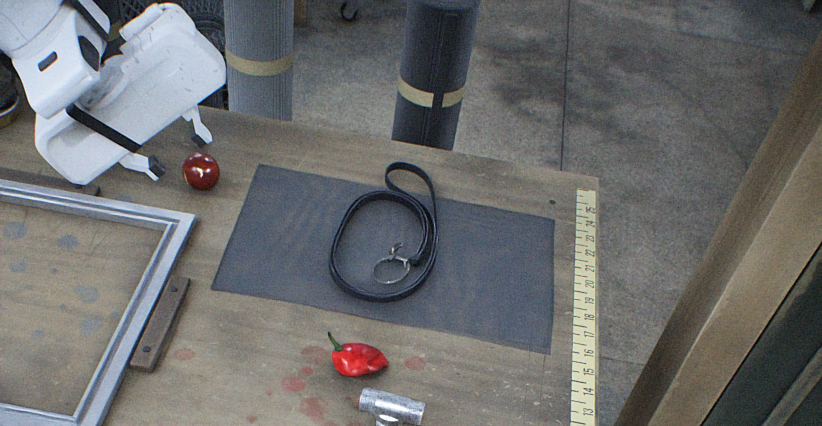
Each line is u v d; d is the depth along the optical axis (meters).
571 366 0.812
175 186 0.915
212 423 0.728
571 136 2.579
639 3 3.160
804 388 0.942
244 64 1.104
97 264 0.831
